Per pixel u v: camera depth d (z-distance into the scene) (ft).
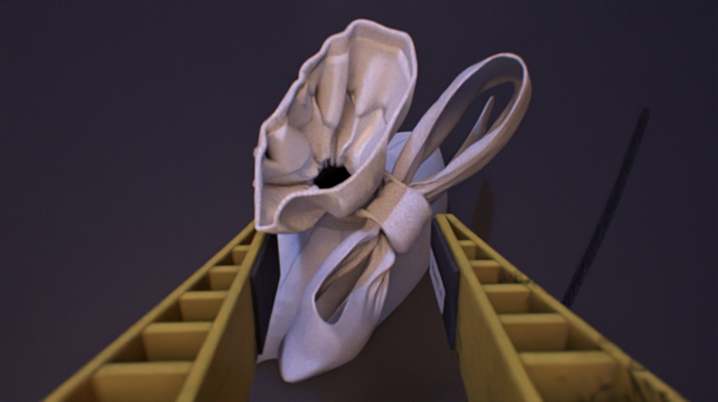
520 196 0.753
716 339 0.684
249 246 0.333
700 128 0.809
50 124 0.769
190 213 0.723
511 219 0.738
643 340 0.680
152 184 0.738
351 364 0.653
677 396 0.191
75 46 0.824
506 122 0.335
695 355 0.675
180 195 0.733
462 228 0.356
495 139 0.341
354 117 0.389
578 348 0.237
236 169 0.752
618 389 0.214
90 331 0.657
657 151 0.790
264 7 0.870
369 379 0.647
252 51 0.834
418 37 0.858
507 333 0.244
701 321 0.692
